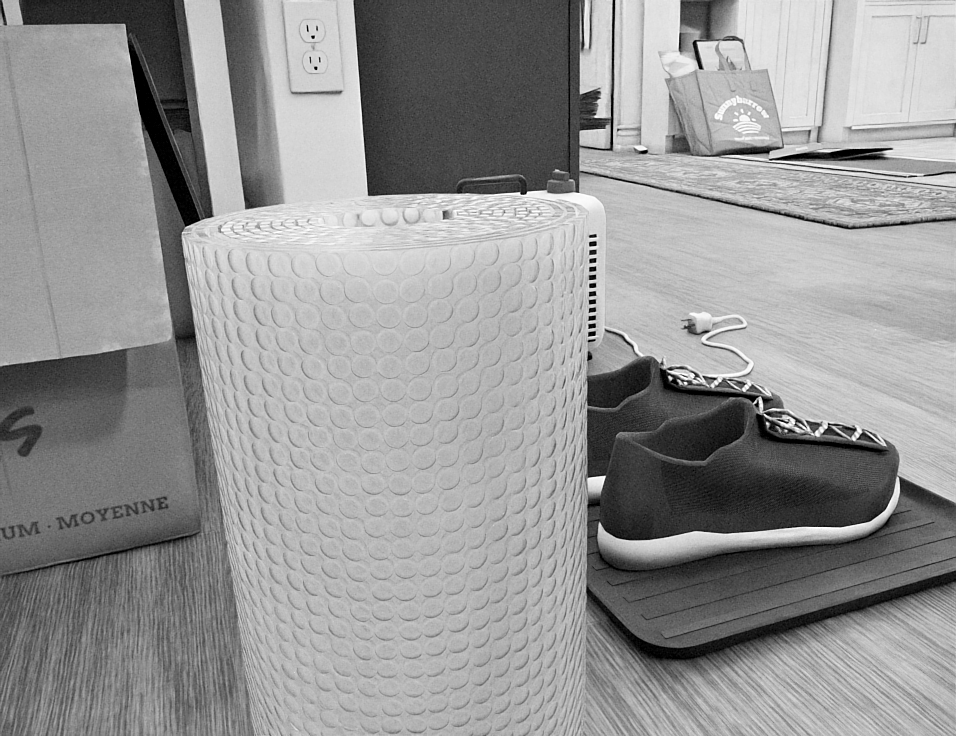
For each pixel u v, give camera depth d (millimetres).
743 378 1092
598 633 597
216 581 681
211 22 1154
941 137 4851
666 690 539
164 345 694
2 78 588
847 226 2107
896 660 557
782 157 3913
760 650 572
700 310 1423
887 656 561
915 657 559
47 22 2013
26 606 658
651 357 790
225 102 1189
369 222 458
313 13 1147
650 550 653
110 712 540
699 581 645
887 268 1671
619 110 4746
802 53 4598
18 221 593
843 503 676
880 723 504
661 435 696
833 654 565
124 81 615
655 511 645
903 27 4534
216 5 1150
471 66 1295
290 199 1216
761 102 4278
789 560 670
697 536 662
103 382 685
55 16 2015
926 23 4561
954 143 4423
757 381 1079
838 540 684
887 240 1948
